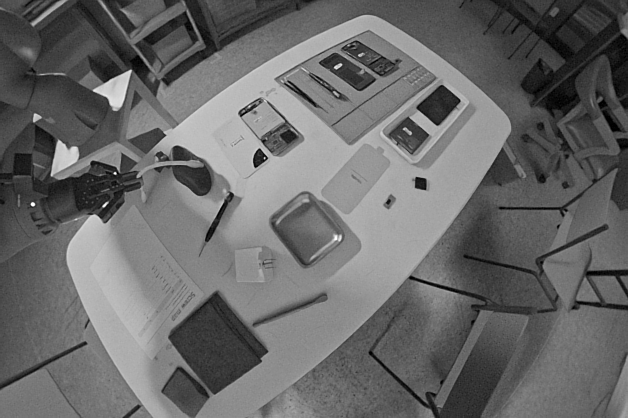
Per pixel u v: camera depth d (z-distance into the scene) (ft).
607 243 3.799
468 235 3.804
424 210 1.390
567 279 2.144
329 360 3.200
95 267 1.198
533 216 3.946
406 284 3.561
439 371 3.127
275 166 1.440
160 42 3.639
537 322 3.309
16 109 2.716
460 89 1.700
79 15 1.938
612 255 3.702
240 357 1.094
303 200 1.370
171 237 1.296
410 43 1.840
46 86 1.176
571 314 3.312
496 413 2.792
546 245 3.770
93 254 1.225
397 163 1.470
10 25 0.679
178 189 1.383
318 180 1.422
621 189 3.478
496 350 1.177
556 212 3.995
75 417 1.098
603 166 2.662
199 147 1.468
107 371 2.800
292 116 1.545
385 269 1.288
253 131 1.489
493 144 1.557
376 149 1.491
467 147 1.533
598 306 2.537
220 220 1.338
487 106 1.669
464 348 1.961
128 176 1.051
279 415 2.877
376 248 1.320
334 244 1.270
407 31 5.345
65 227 3.550
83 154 1.752
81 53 3.294
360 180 1.428
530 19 4.087
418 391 3.029
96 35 2.380
